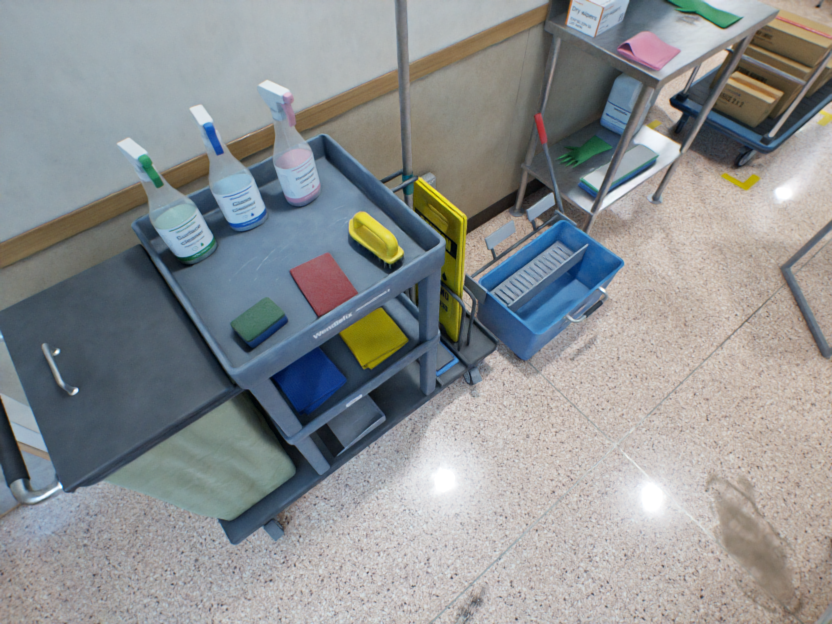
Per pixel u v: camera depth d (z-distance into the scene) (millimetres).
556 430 1767
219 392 844
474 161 1916
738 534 1574
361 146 1467
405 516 1606
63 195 1017
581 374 1890
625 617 1450
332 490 1651
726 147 2639
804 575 1510
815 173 2524
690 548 1552
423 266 968
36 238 1036
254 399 1618
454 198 2009
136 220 1000
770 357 1931
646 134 2224
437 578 1506
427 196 1284
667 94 2909
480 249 2241
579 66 1931
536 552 1546
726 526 1587
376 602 1471
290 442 1155
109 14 857
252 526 1403
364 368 1275
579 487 1656
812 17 3414
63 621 1445
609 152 2155
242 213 1022
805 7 3493
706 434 1758
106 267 996
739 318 2032
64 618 1449
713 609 1461
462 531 1580
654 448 1730
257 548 1553
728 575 1510
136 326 918
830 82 2620
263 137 1223
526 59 1687
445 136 1692
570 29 1565
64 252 1101
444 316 1676
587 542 1562
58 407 828
